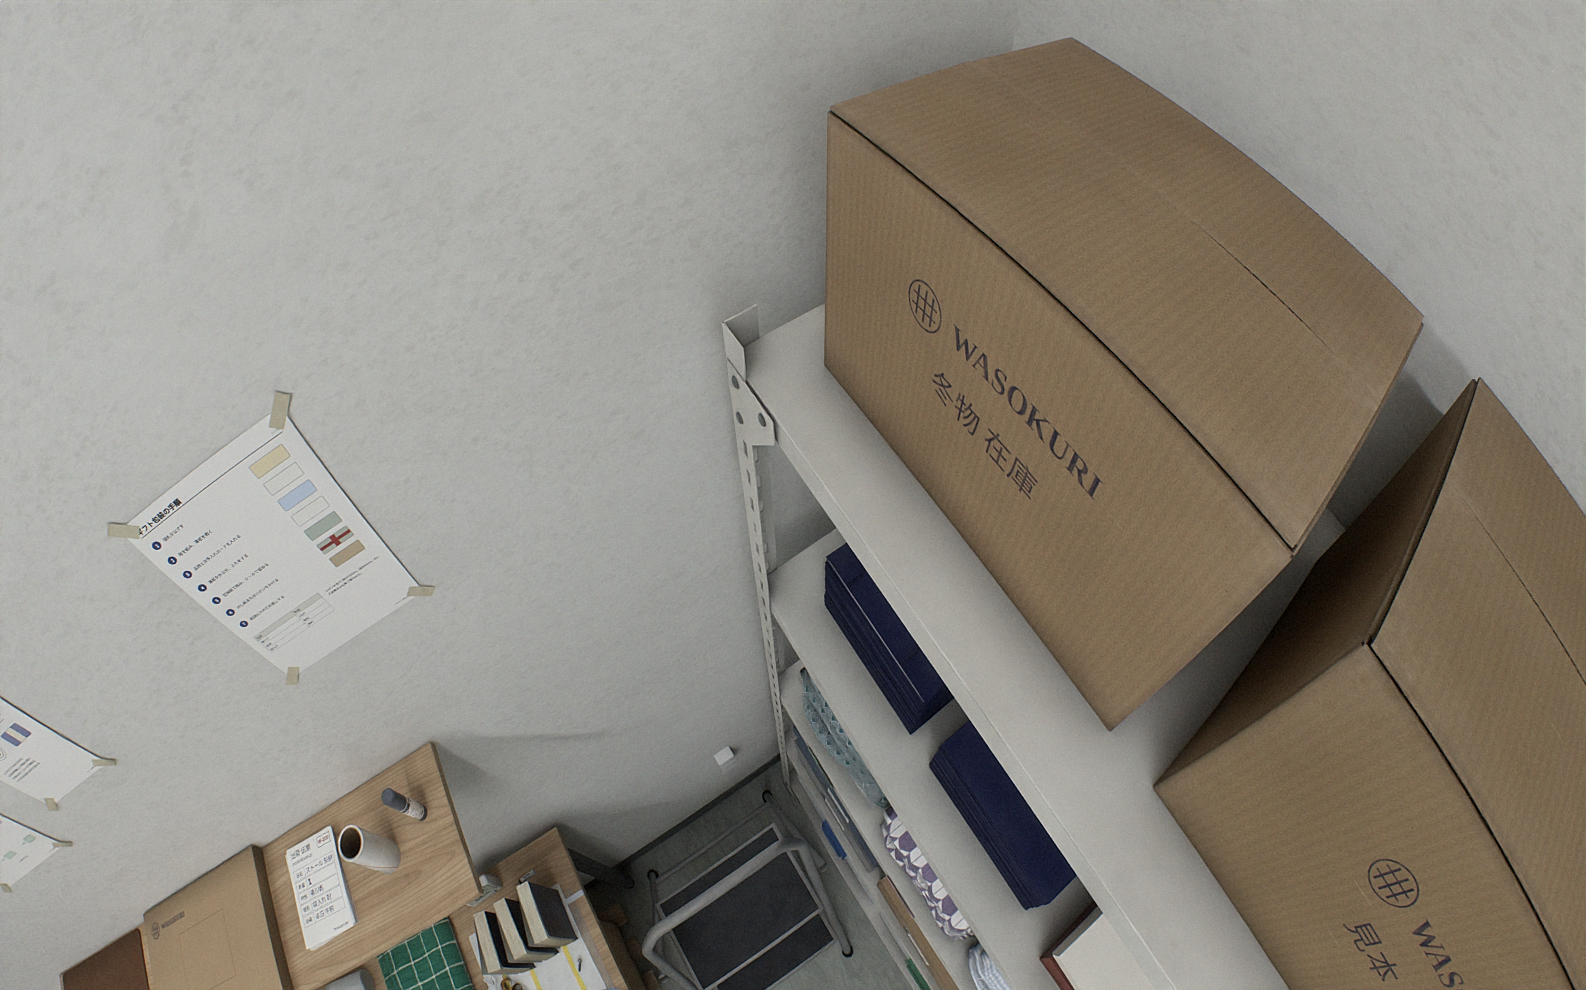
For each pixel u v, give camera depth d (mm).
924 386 498
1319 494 264
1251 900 353
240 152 324
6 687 348
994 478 465
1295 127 442
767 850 1274
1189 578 324
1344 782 256
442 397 566
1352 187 415
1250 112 476
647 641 1096
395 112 385
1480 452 274
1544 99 224
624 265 604
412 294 484
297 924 725
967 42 655
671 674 1233
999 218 368
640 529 886
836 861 1876
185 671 522
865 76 616
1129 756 443
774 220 678
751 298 734
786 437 611
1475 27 253
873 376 565
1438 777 198
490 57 404
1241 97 477
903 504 563
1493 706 197
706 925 1473
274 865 767
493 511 698
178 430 397
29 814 422
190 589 478
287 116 334
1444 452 287
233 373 410
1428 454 329
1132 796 427
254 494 480
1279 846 316
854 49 586
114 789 517
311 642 626
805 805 1968
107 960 617
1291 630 395
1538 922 143
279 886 751
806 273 760
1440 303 375
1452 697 203
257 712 629
